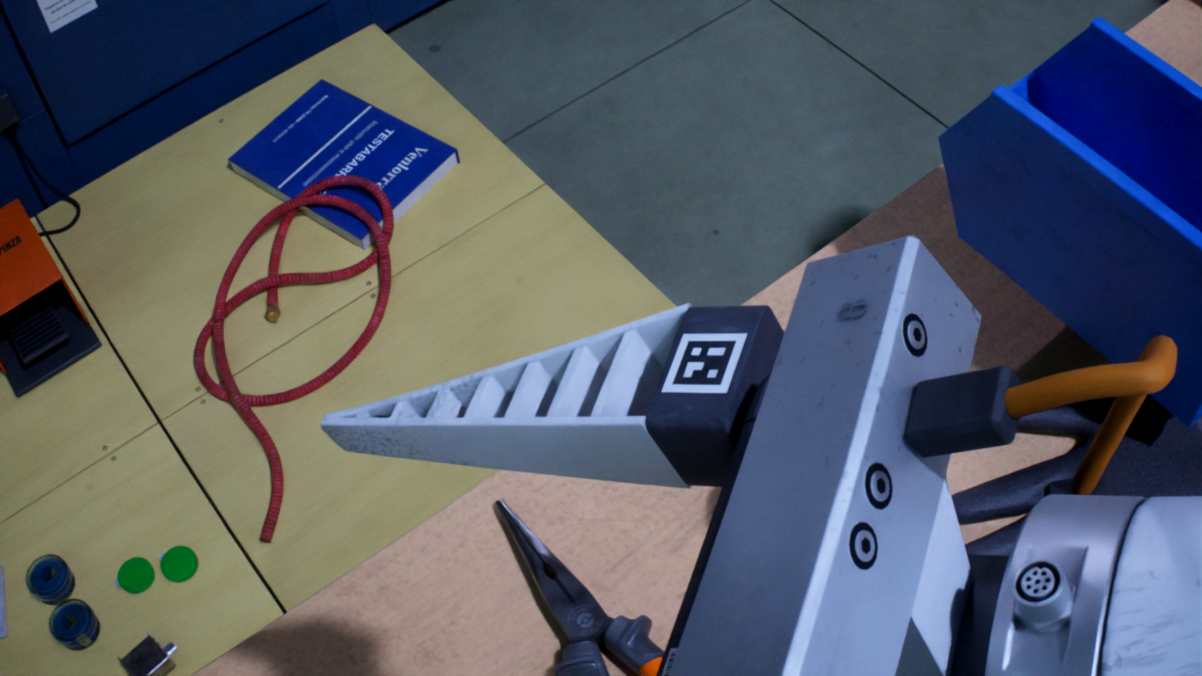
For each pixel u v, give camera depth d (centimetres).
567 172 221.5
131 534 167.9
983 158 79.2
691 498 82.2
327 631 77.8
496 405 37.0
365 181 197.6
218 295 188.7
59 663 156.1
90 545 167.0
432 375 181.4
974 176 80.9
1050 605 21.4
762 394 31.1
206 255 198.1
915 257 22.5
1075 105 83.5
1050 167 74.4
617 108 230.4
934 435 20.6
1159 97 76.7
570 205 216.9
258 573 177.8
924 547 21.0
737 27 241.9
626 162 222.1
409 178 201.0
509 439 35.6
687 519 81.2
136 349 187.5
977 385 20.6
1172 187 79.7
